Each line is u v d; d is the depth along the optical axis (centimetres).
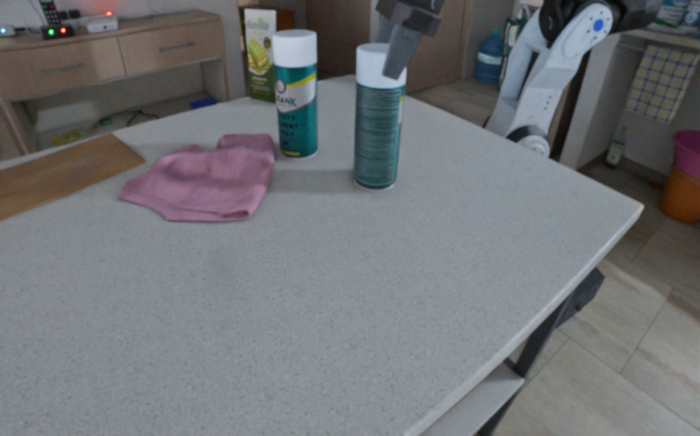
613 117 212.7
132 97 183.7
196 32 158.4
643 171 218.1
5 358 30.4
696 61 144.8
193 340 33.5
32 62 125.6
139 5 166.3
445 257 43.8
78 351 31.4
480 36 348.0
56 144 153.4
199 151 61.3
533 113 93.9
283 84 54.4
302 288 39.4
